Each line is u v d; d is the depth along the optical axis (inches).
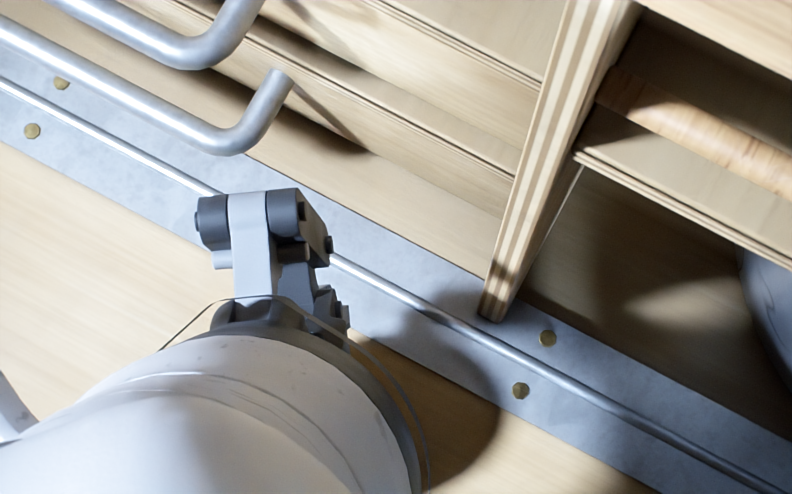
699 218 13.35
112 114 22.13
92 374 21.51
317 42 18.55
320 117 21.64
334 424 12.41
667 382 21.48
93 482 6.63
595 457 21.29
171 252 21.82
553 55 11.34
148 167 21.97
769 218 13.17
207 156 22.02
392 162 21.91
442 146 18.86
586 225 21.90
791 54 7.38
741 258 21.37
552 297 21.72
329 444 11.93
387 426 13.96
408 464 14.22
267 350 13.31
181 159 22.02
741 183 13.23
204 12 18.86
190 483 6.62
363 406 13.53
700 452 21.23
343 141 22.11
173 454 6.74
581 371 21.50
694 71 13.40
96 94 20.59
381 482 12.62
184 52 16.98
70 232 21.87
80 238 21.85
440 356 21.53
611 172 13.40
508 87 16.62
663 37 13.45
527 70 15.17
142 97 20.45
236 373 12.32
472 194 21.33
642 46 13.44
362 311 21.64
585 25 10.54
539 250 21.70
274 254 16.45
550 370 21.44
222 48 17.03
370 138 21.33
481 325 21.61
